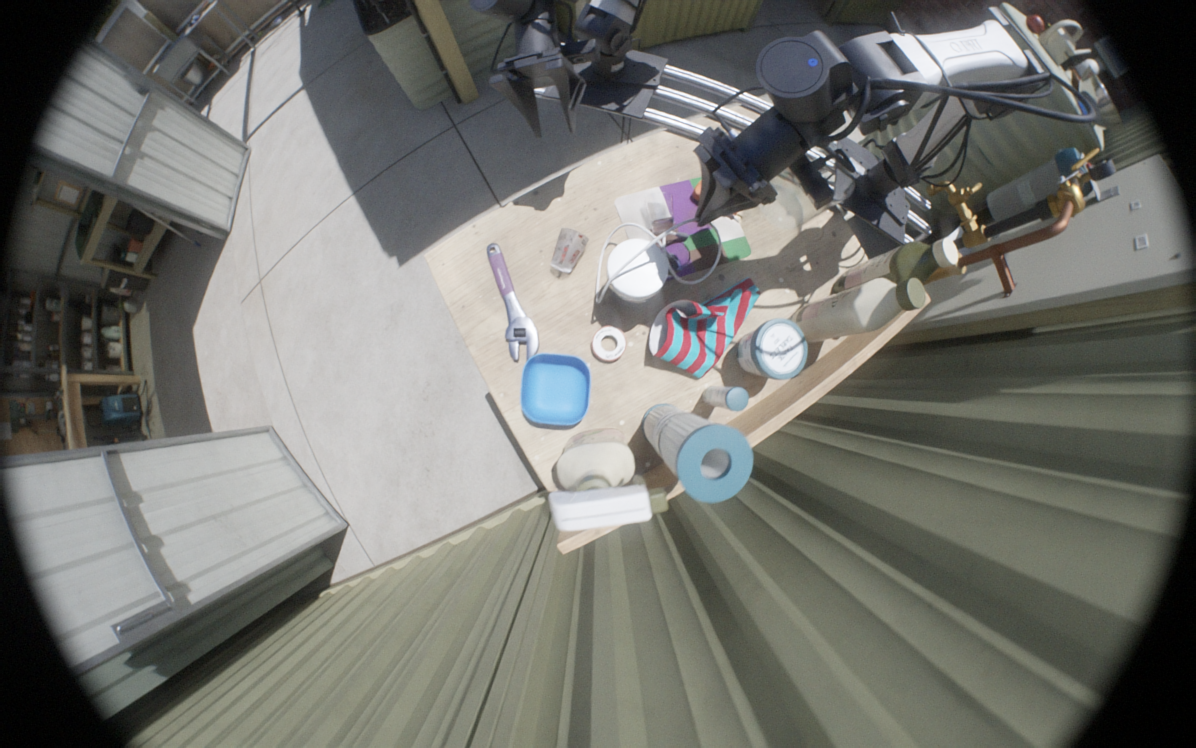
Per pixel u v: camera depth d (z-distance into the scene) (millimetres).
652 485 448
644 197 531
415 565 1197
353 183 1424
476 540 1157
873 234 1322
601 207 532
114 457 414
